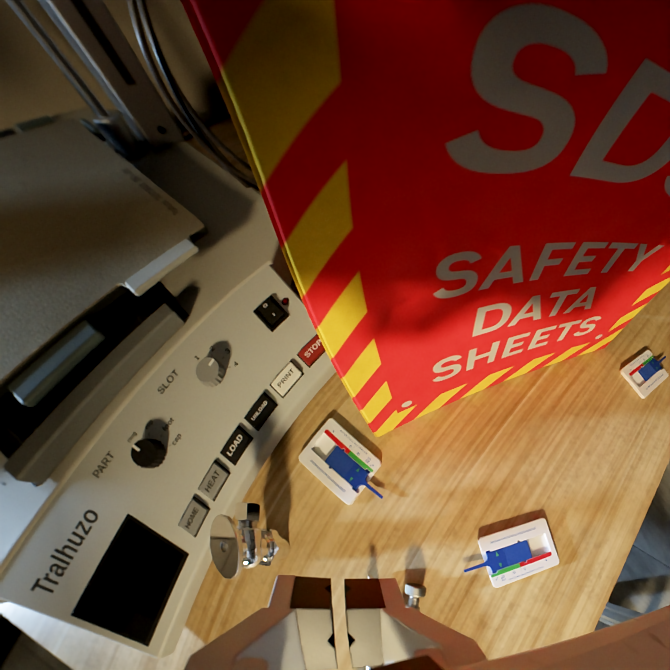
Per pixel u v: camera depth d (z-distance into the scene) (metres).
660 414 0.363
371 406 0.154
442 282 0.105
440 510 0.218
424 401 0.199
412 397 0.182
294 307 0.126
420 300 0.106
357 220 0.051
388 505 0.196
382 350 0.118
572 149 0.070
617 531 0.303
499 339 0.186
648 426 0.349
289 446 0.153
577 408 0.303
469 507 0.232
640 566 1.186
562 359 0.296
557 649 0.051
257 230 0.086
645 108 0.059
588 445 0.303
